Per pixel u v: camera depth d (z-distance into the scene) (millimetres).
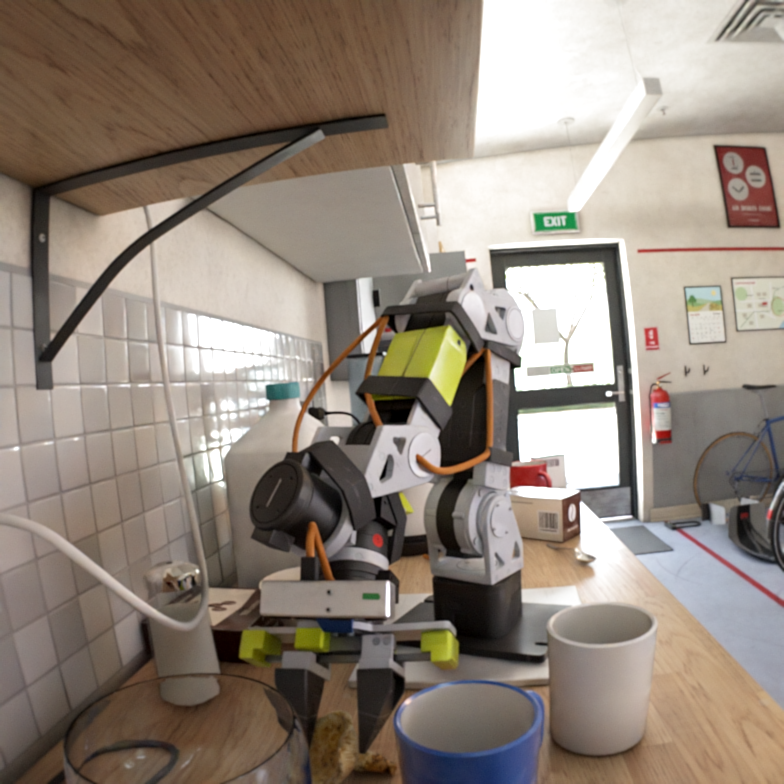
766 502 4089
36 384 468
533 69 2888
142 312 673
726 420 4117
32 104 319
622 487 4426
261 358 1126
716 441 3799
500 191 4234
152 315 699
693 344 4124
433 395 509
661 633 548
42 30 245
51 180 454
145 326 680
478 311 552
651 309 4150
